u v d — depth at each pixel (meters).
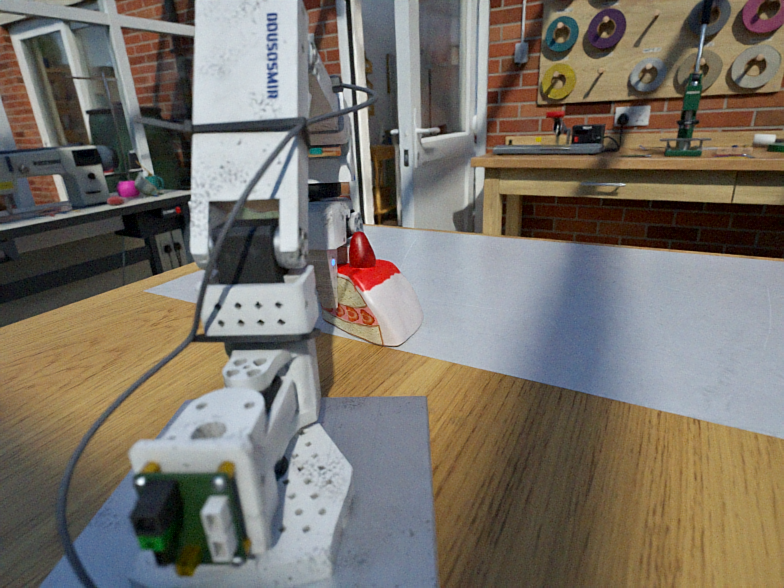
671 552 0.218
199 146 0.222
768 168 1.570
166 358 0.214
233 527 0.160
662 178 1.778
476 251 0.695
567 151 1.982
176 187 3.733
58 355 0.439
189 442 0.161
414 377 0.372
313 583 0.194
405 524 0.220
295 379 0.247
